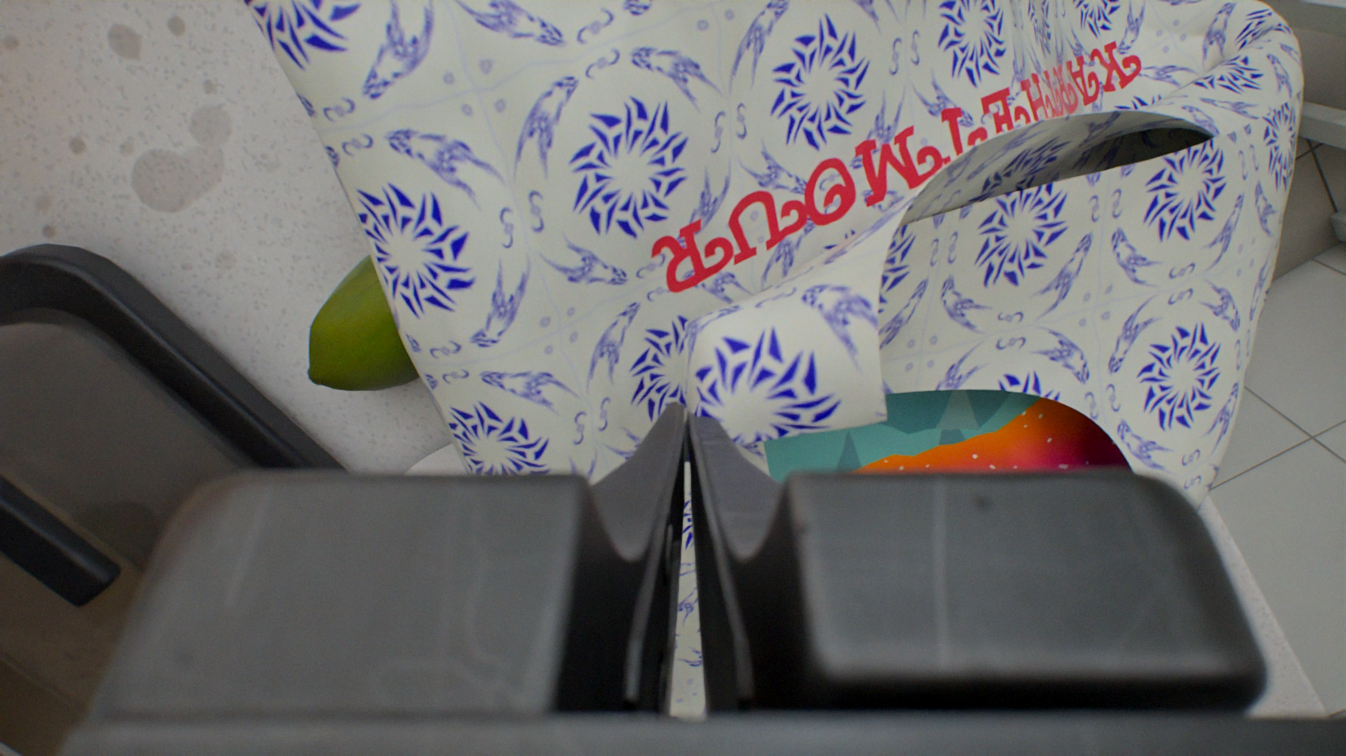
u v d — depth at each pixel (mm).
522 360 183
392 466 277
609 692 53
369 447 274
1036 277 207
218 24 219
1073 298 213
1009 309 207
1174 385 228
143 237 244
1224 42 285
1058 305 212
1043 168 197
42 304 229
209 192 238
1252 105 231
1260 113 230
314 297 251
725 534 84
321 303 252
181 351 237
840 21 193
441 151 158
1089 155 228
